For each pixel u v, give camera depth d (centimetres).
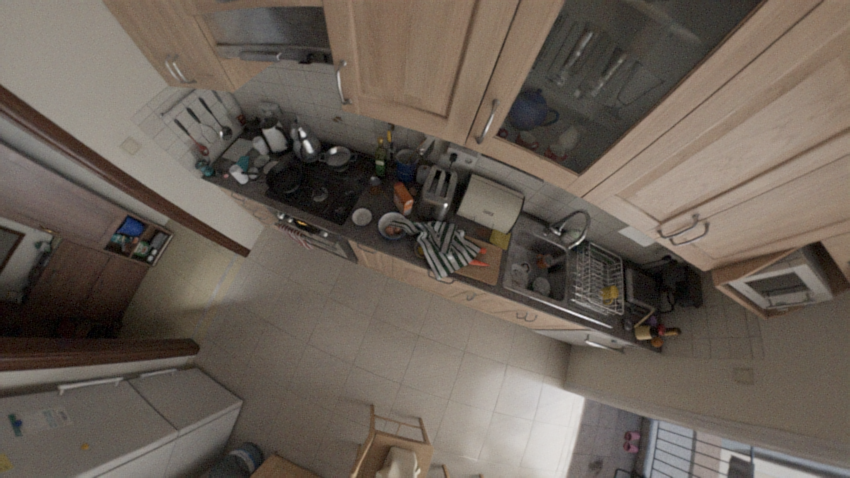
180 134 89.1
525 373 165.8
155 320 149.5
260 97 106.4
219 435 109.6
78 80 36.8
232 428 124.8
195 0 34.0
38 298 70.0
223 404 117.3
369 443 94.5
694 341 75.5
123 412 60.6
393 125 94.5
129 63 50.9
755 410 36.7
